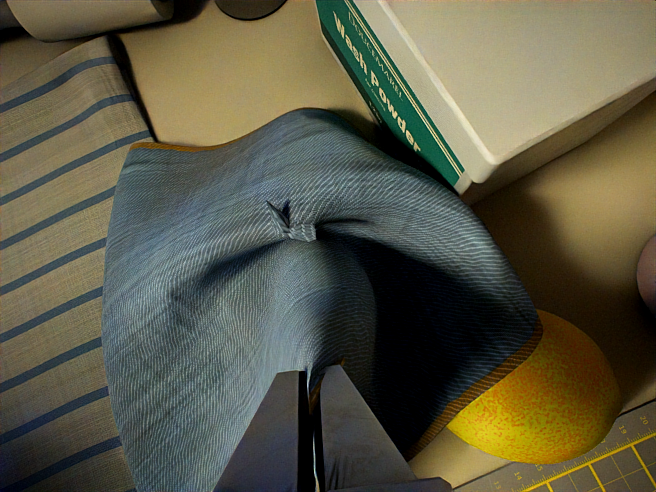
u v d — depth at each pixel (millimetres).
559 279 241
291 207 175
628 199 242
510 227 250
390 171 178
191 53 302
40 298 282
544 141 132
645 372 227
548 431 169
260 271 221
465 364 180
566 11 133
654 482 216
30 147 302
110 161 290
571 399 168
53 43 322
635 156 246
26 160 301
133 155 269
